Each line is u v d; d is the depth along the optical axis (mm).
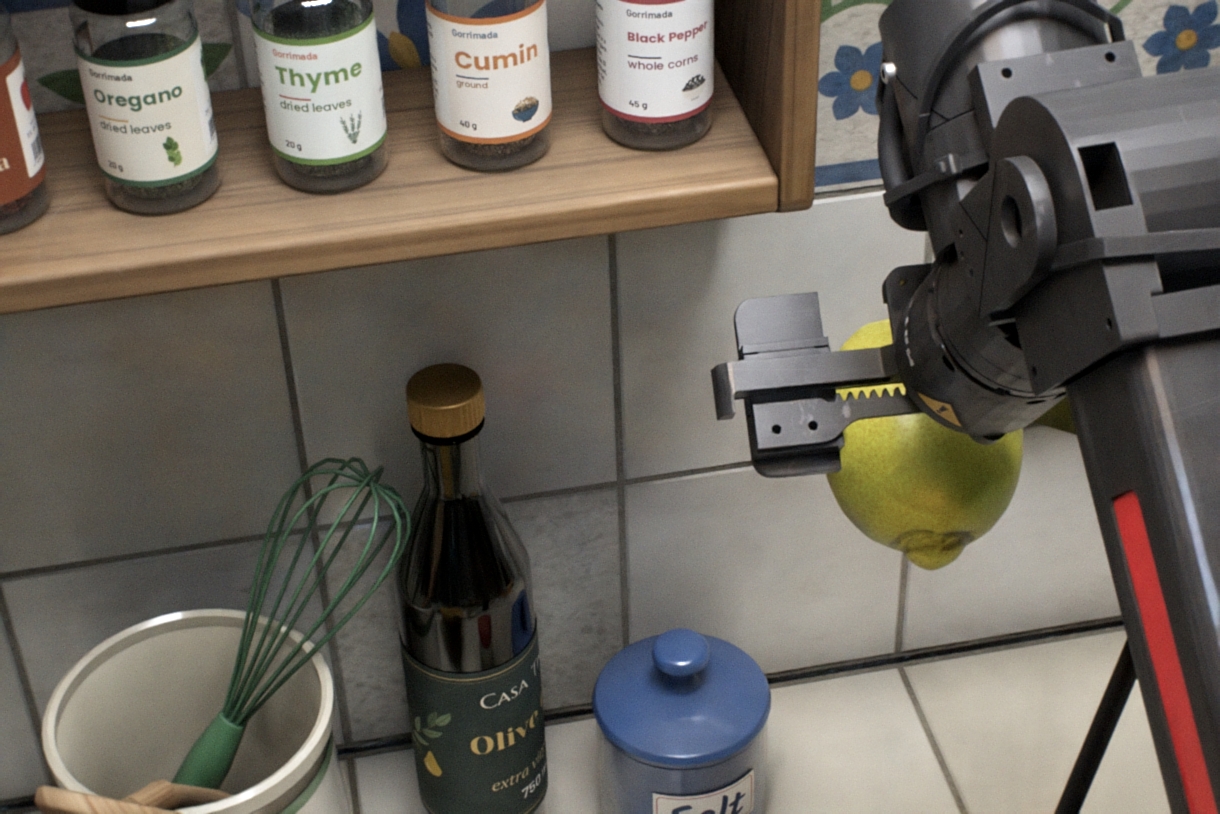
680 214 787
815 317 687
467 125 783
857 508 743
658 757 988
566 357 977
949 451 725
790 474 675
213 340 932
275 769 1038
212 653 990
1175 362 476
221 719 964
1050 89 549
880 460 730
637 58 779
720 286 970
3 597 999
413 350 957
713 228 949
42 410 937
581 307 962
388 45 861
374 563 1031
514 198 781
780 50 758
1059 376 508
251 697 1008
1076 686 1131
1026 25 560
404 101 843
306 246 763
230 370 944
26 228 774
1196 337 478
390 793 1084
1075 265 487
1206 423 474
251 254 760
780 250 964
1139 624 496
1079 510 1107
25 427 941
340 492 1000
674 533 1059
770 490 1054
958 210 538
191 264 758
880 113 671
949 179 566
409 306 942
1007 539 1110
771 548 1079
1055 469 1085
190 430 960
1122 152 479
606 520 1044
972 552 1110
